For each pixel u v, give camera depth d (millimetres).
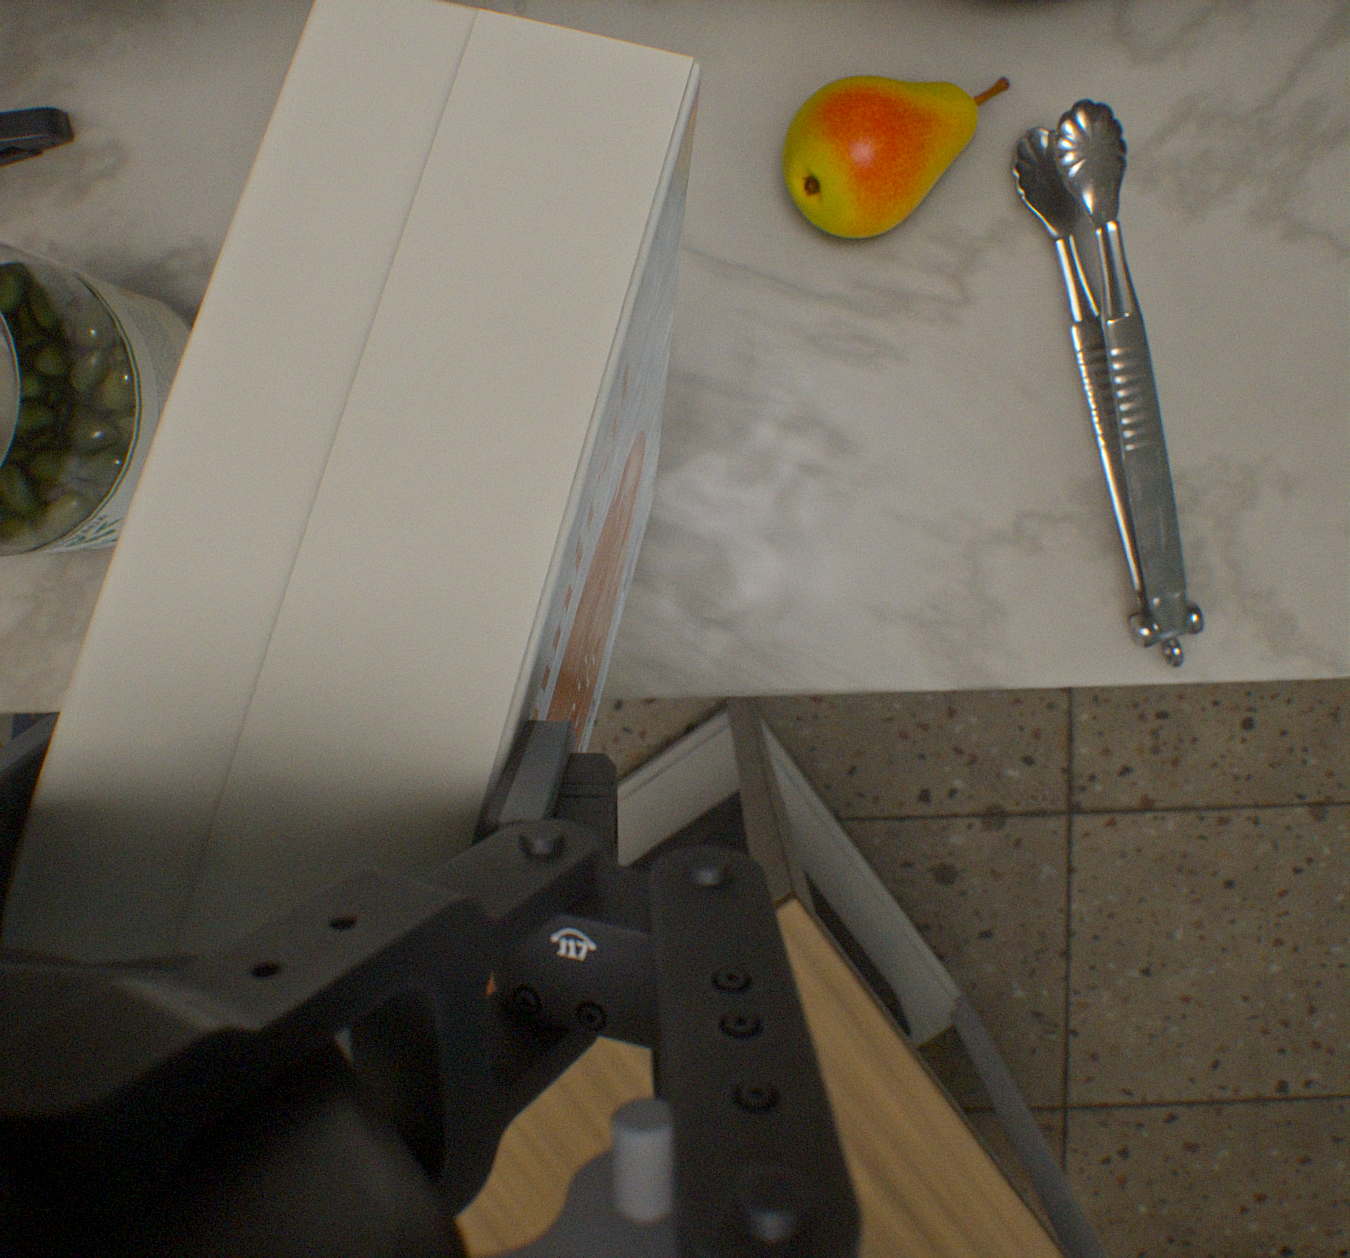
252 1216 77
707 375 552
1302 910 1470
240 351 163
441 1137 111
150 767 152
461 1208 114
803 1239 74
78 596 574
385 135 169
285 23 545
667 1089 91
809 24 535
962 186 539
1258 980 1480
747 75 538
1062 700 1458
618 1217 86
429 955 105
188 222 555
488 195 167
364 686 154
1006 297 543
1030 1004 1495
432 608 156
